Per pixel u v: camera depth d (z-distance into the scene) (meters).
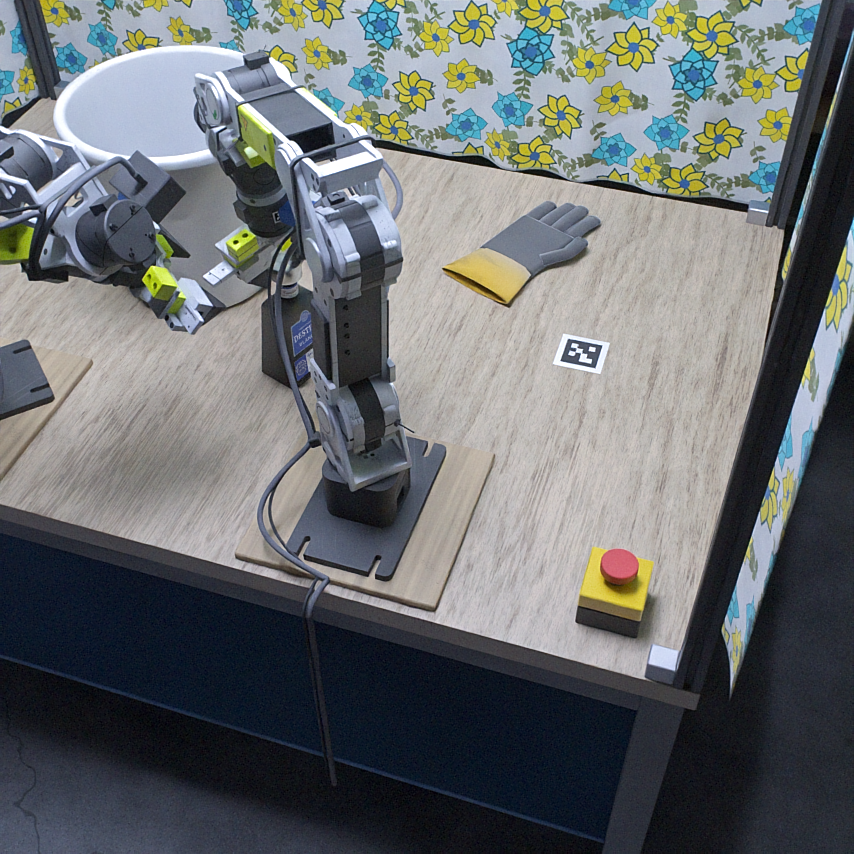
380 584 1.235
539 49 1.677
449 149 1.848
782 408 0.851
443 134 1.831
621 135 1.740
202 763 1.909
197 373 1.490
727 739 1.935
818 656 2.050
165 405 1.448
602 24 1.610
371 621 1.271
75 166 1.081
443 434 1.409
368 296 1.097
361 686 1.744
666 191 1.770
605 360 1.503
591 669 1.179
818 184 0.713
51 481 1.358
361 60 1.790
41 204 1.036
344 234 1.005
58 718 1.971
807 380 0.924
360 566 1.240
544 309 1.578
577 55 1.658
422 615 1.218
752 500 0.929
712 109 1.655
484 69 1.740
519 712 1.711
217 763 1.909
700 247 1.677
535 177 1.810
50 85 1.966
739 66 1.604
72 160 1.090
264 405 1.447
